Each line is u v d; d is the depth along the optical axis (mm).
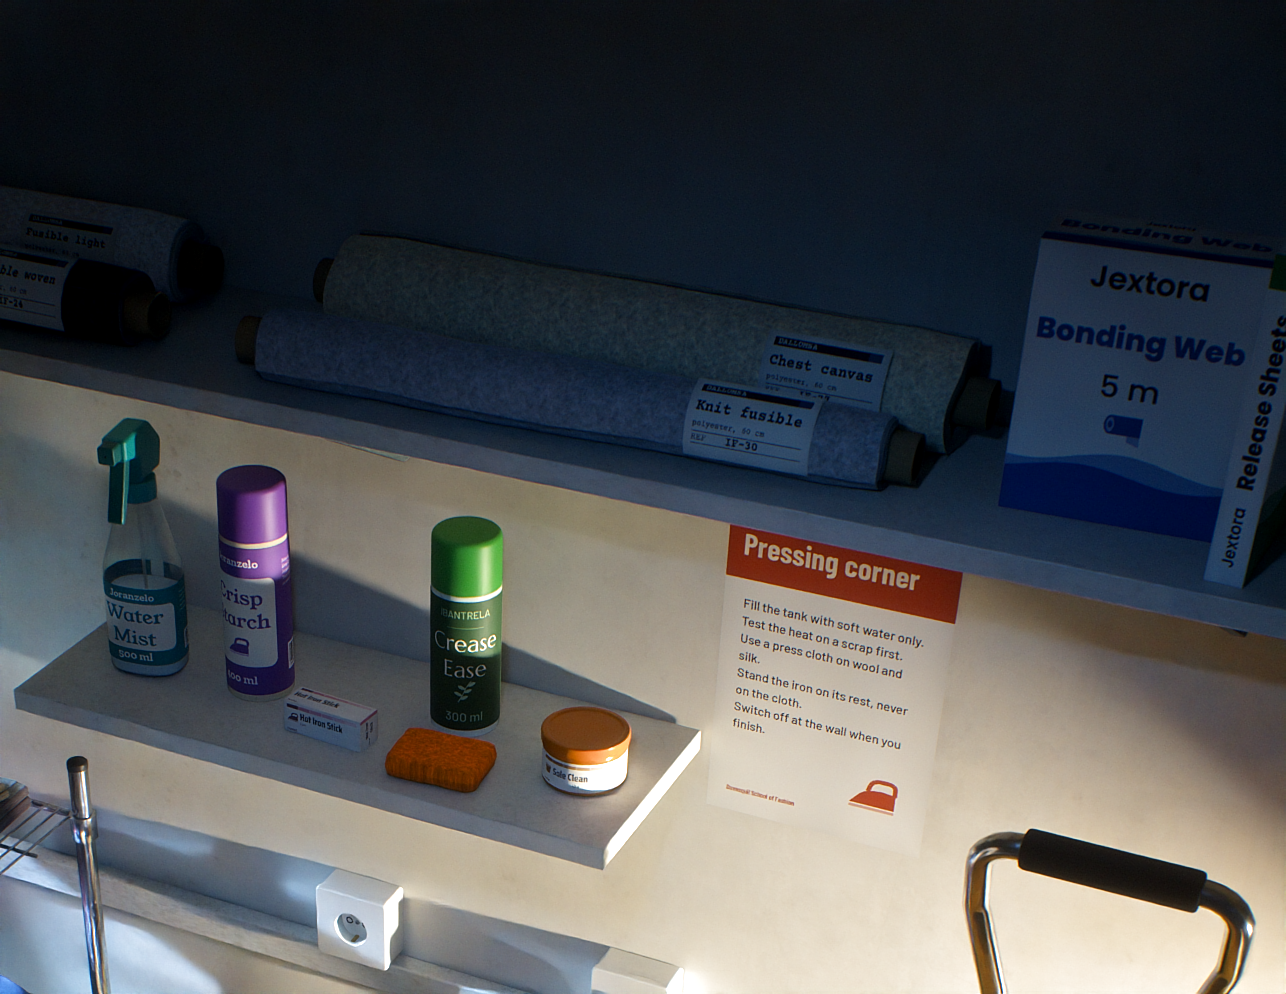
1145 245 1542
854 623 1957
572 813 1966
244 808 2412
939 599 1907
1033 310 1585
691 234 1839
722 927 2200
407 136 1909
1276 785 1858
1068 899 2005
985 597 1889
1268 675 1811
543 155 1862
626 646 2079
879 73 1703
